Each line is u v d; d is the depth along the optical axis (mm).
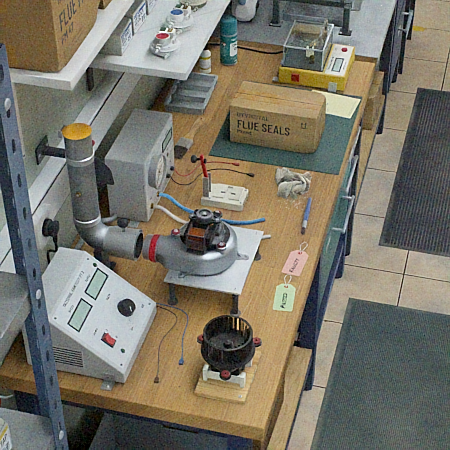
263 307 2447
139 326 2342
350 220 3774
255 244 2503
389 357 3494
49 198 2338
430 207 4098
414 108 4629
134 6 2527
